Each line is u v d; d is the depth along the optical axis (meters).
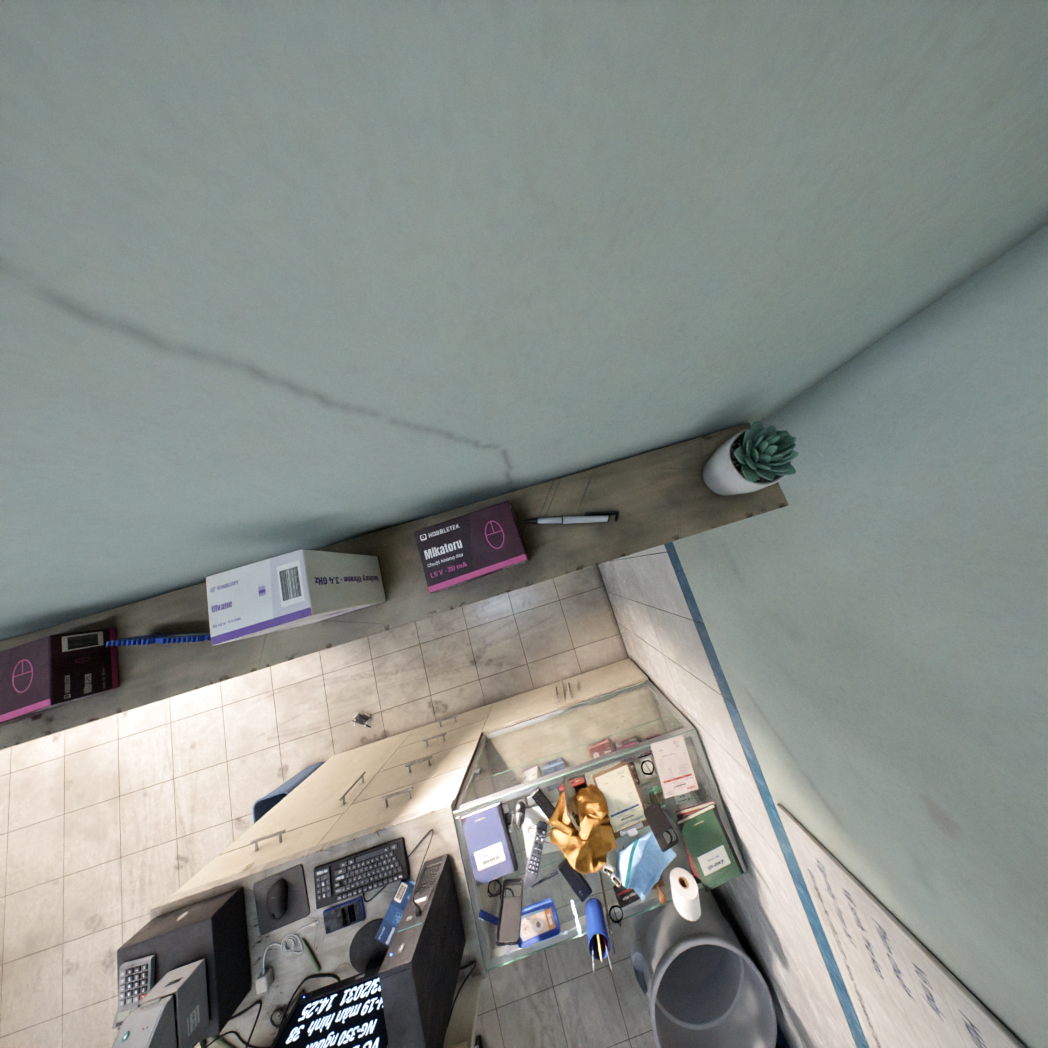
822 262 0.157
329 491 0.239
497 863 0.963
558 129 0.080
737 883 1.126
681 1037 1.126
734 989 1.191
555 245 0.109
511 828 0.942
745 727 0.724
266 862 1.021
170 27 0.053
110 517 0.186
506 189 0.089
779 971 0.974
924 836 0.370
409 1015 0.687
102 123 0.060
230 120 0.064
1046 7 0.086
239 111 0.063
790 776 0.604
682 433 0.367
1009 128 0.117
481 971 0.922
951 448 0.250
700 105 0.084
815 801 0.552
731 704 0.759
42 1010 1.607
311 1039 0.754
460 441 0.225
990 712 0.275
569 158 0.087
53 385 0.104
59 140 0.060
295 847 1.052
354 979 0.852
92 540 0.205
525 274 0.116
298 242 0.087
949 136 0.113
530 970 1.630
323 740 1.853
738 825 0.949
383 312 0.114
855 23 0.078
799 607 0.456
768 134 0.095
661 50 0.072
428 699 1.895
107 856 1.740
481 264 0.107
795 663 0.499
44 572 0.228
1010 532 0.233
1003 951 0.322
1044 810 0.260
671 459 0.385
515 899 0.913
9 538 0.177
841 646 0.406
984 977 0.350
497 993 1.612
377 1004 0.783
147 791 1.803
